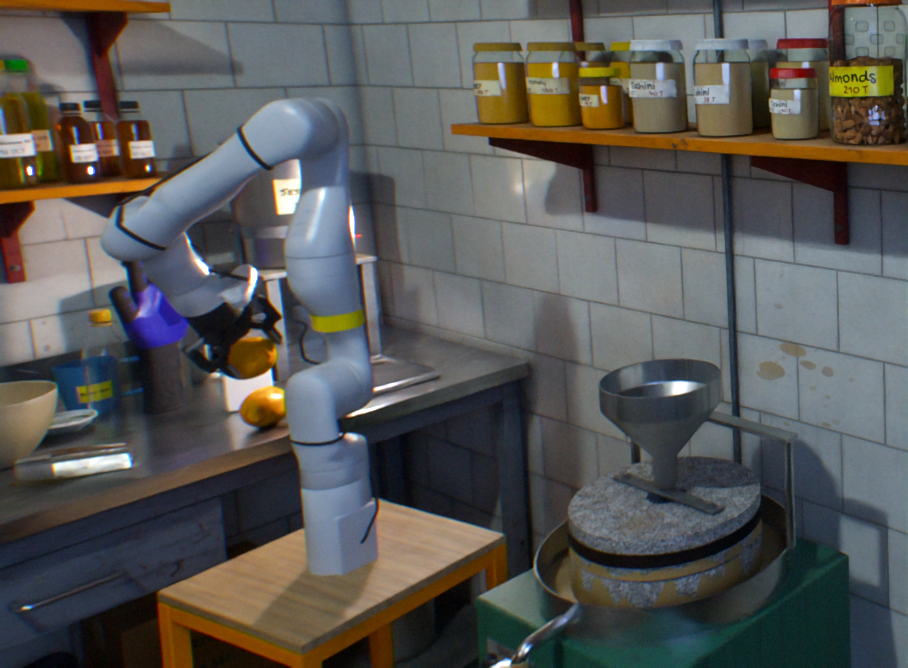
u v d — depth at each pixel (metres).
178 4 2.295
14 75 2.100
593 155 2.092
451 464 2.603
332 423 1.602
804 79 1.586
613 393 1.631
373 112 2.572
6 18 2.086
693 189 1.929
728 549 1.539
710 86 1.526
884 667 1.812
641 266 2.054
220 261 2.397
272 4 2.439
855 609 1.834
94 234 2.215
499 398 2.311
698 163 1.910
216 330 1.748
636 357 2.106
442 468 2.632
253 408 1.936
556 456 2.328
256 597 1.594
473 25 2.268
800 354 1.819
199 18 2.327
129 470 1.798
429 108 2.423
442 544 1.727
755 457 1.935
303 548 1.738
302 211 1.589
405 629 2.367
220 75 2.366
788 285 1.817
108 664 2.159
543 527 2.398
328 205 1.595
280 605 1.568
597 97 1.701
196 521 1.865
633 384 1.666
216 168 1.552
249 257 2.228
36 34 2.120
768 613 1.536
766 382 1.887
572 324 2.221
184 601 1.597
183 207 1.579
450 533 1.764
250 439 1.912
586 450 2.256
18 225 2.060
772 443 1.902
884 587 1.784
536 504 2.403
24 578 1.693
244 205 2.208
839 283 1.744
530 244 2.269
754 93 1.676
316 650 1.482
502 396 2.314
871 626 1.817
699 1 1.843
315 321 1.623
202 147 2.350
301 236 1.571
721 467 1.724
